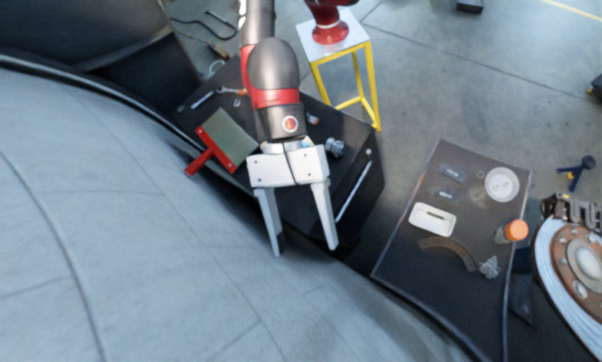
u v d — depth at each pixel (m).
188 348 0.258
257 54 0.371
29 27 0.681
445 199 0.855
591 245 0.648
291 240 0.915
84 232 0.304
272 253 0.587
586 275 0.587
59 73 0.785
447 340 0.886
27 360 0.213
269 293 0.398
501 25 3.067
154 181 0.482
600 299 0.565
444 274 0.648
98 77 0.777
